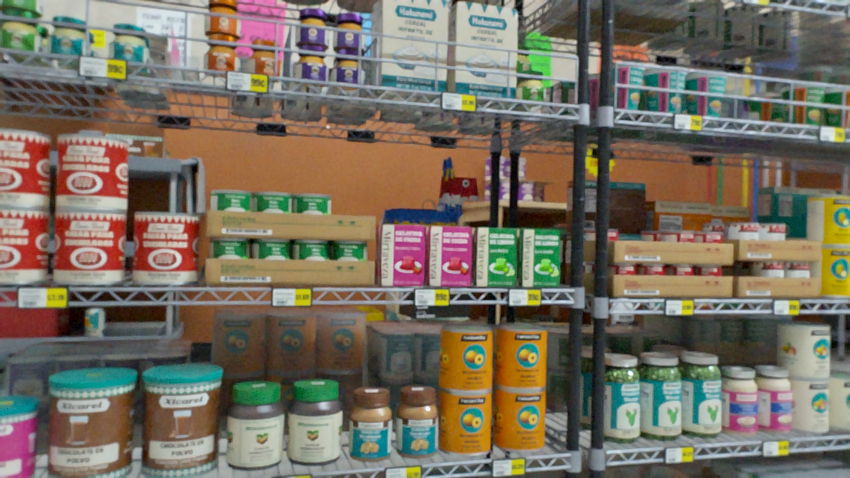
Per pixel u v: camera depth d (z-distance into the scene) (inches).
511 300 48.92
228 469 64.04
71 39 41.50
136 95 52.88
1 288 39.56
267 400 44.97
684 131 60.42
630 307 120.69
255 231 44.29
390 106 52.43
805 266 58.06
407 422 47.80
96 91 111.04
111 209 42.16
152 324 106.55
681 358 56.44
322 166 121.94
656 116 54.52
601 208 51.56
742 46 71.73
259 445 44.43
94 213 41.50
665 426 53.73
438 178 128.48
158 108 57.92
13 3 40.58
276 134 61.60
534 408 50.30
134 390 44.32
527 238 50.10
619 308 120.12
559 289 50.35
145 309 113.32
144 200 113.21
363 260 46.95
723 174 147.80
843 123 58.36
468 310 111.77
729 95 54.93
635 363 53.49
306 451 45.48
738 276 60.10
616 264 53.08
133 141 98.62
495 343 51.98
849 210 59.15
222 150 116.84
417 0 48.03
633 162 141.14
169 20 114.21
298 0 60.79
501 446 50.75
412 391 48.45
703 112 56.31
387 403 47.76
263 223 44.44
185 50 42.63
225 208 44.04
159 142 99.65
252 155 118.32
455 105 47.58
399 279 47.26
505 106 51.77
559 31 66.80
